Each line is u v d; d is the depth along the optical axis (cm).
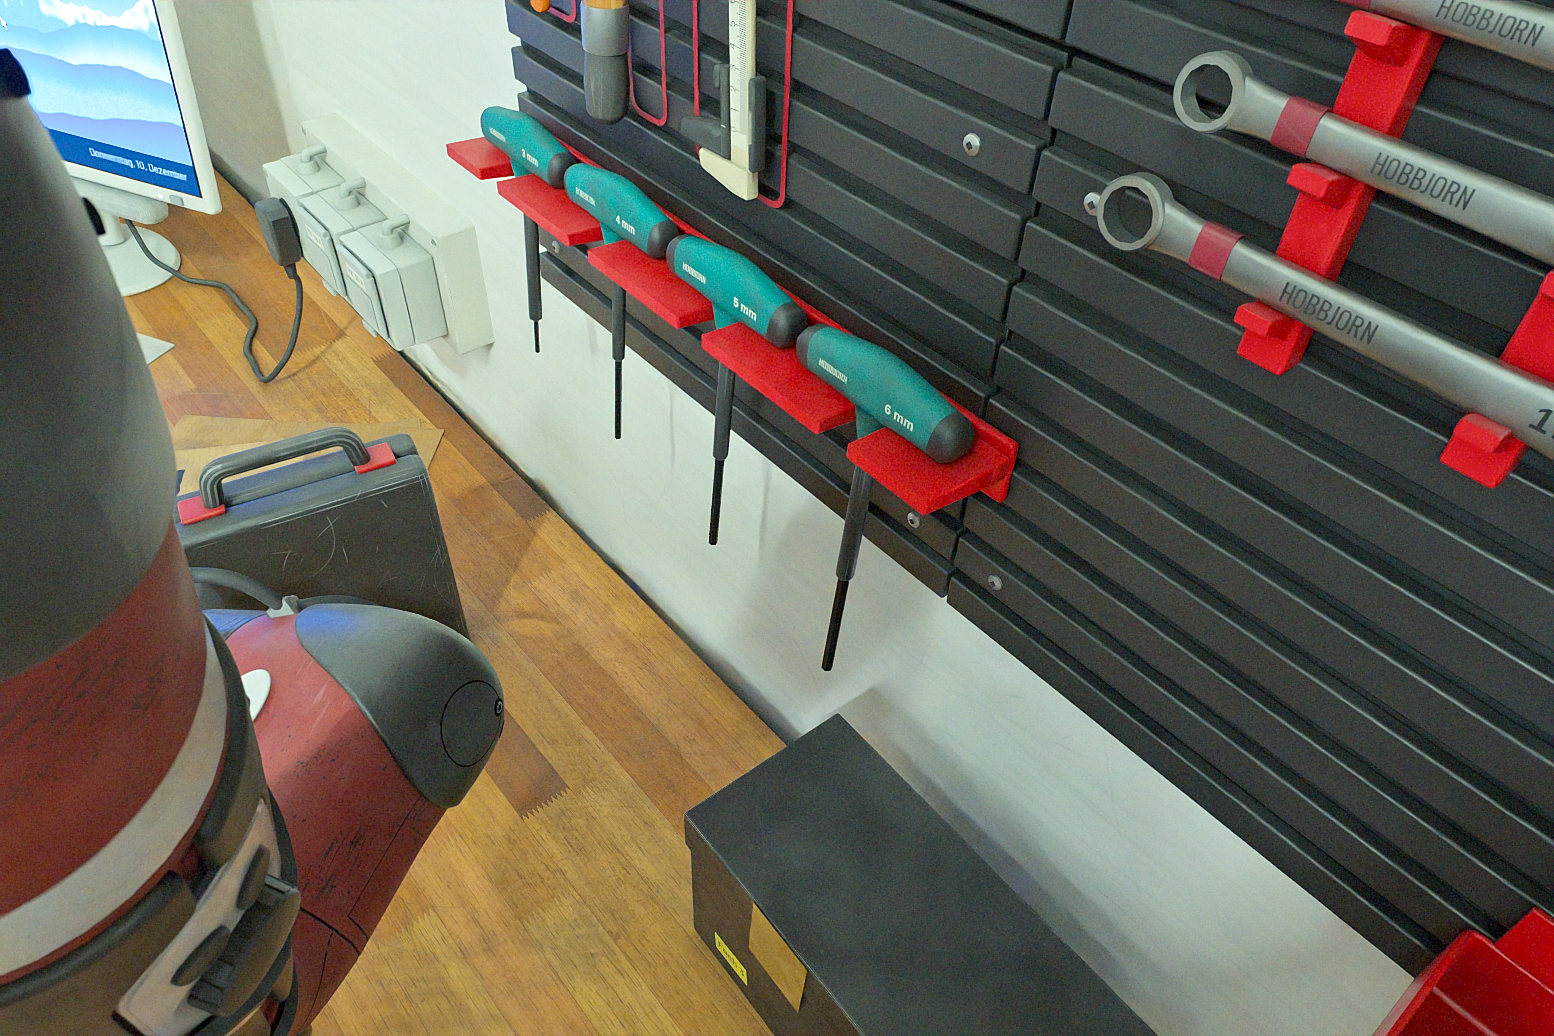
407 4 86.9
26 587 11.3
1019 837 70.6
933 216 48.0
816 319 56.9
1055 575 52.1
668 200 64.2
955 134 45.0
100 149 113.7
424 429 113.1
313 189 104.5
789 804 66.0
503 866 78.5
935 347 52.9
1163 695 50.0
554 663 92.0
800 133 52.5
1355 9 31.4
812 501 72.2
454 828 80.5
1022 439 49.8
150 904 19.6
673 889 77.7
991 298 47.5
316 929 41.1
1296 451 39.1
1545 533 33.7
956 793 74.4
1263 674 44.8
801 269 58.0
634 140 64.2
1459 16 27.6
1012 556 54.0
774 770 67.7
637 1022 70.9
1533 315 30.0
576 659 92.3
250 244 138.7
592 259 61.3
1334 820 45.4
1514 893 40.1
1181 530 44.9
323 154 108.1
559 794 82.9
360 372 120.2
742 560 84.0
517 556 100.8
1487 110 30.7
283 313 127.9
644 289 58.5
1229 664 47.1
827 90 49.7
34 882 16.1
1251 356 37.2
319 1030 69.9
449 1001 71.5
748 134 52.9
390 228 96.5
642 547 98.4
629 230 60.7
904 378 48.9
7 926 16.6
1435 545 36.6
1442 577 36.9
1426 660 39.7
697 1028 70.8
